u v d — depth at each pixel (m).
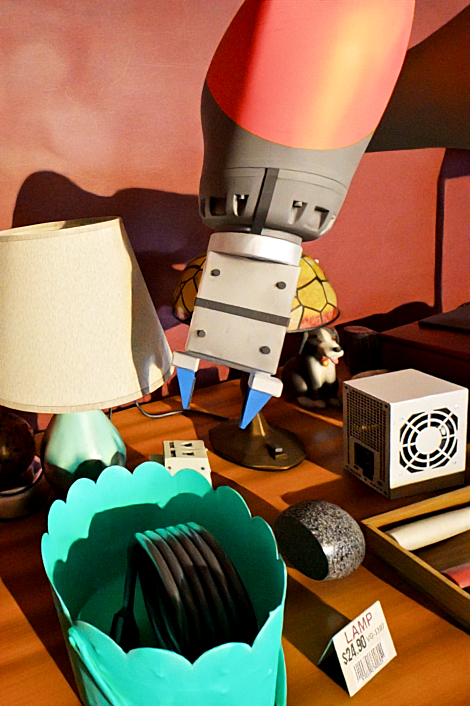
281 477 0.550
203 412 0.719
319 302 0.491
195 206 0.783
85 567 0.419
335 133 0.276
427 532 0.416
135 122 0.733
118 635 0.353
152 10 0.715
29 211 0.707
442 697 0.308
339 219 0.870
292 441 0.592
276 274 0.309
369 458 0.505
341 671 0.333
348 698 0.316
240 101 0.301
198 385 0.836
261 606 0.347
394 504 0.482
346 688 0.322
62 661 0.369
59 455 0.478
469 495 0.451
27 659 0.375
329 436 0.617
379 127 0.361
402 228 0.915
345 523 0.399
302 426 0.650
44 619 0.409
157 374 0.409
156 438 0.674
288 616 0.379
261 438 0.593
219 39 0.752
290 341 0.879
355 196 0.872
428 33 0.865
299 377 0.710
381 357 0.757
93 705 0.311
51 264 0.395
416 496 0.489
